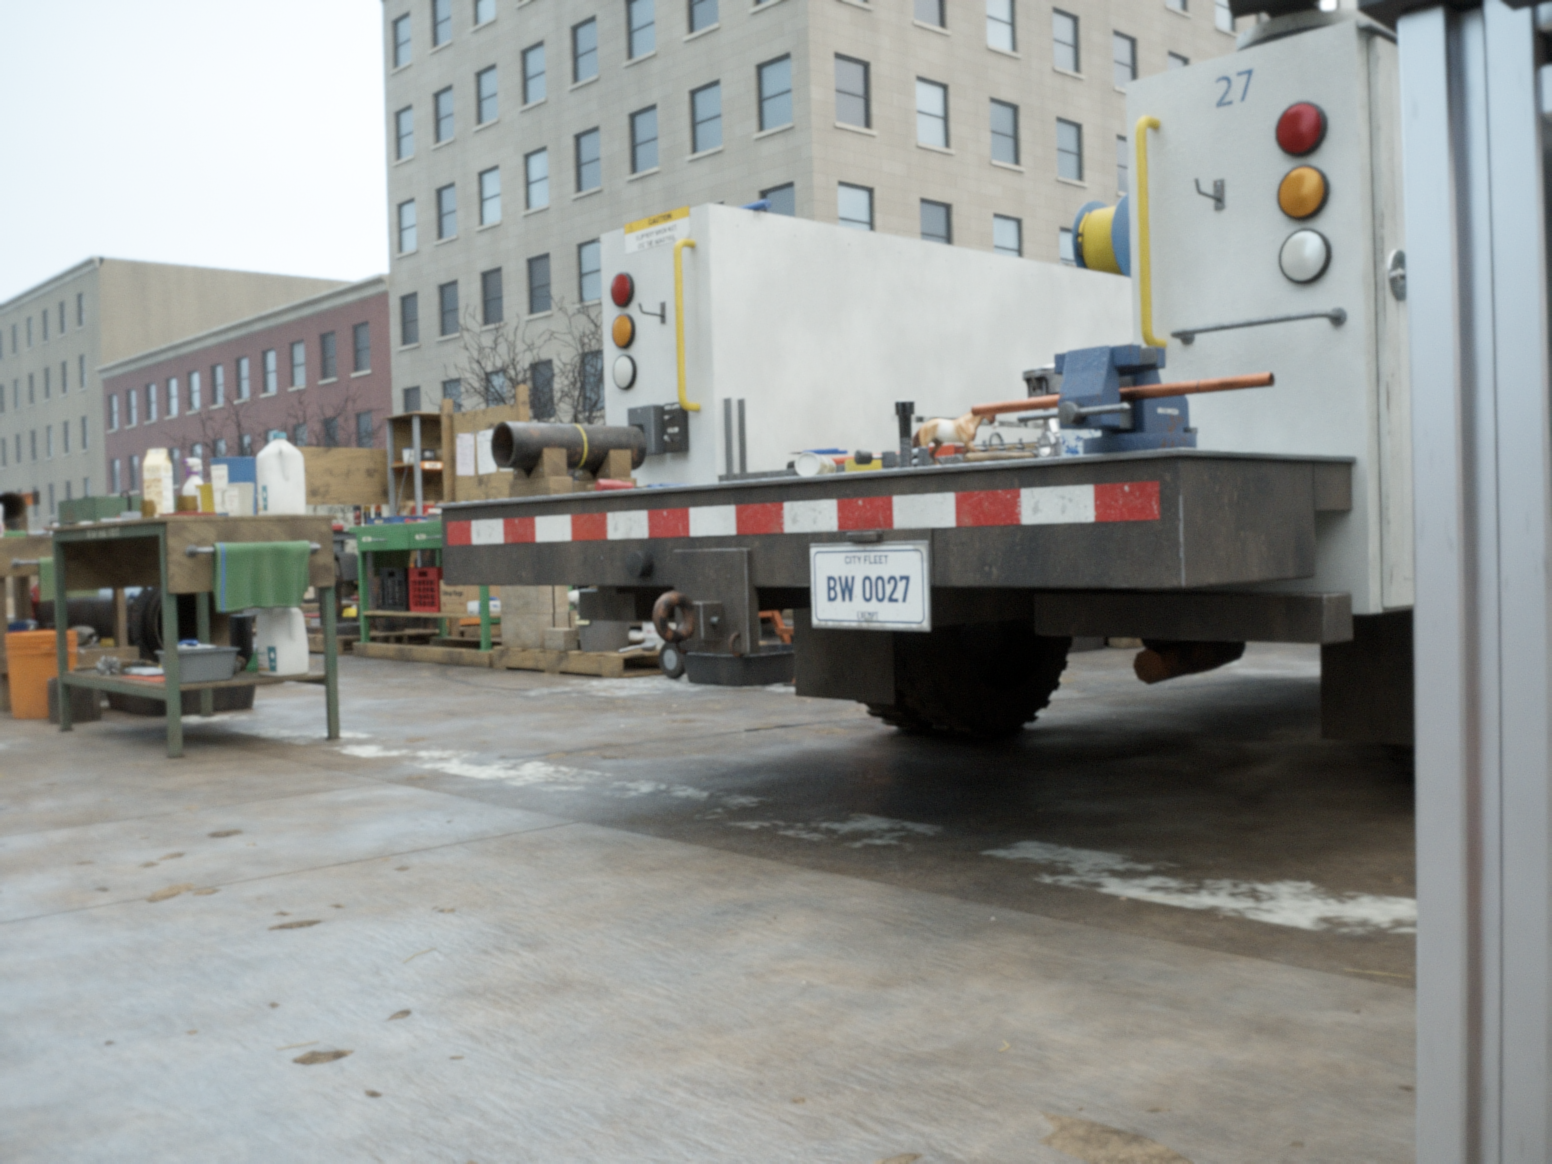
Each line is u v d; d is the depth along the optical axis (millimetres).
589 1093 1807
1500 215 457
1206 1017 2018
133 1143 1672
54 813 3919
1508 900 464
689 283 4089
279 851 3347
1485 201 469
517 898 2839
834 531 2878
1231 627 2758
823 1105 1747
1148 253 2944
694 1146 1637
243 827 3656
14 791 4315
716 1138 1658
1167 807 3578
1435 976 481
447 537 3965
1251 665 7233
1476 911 480
